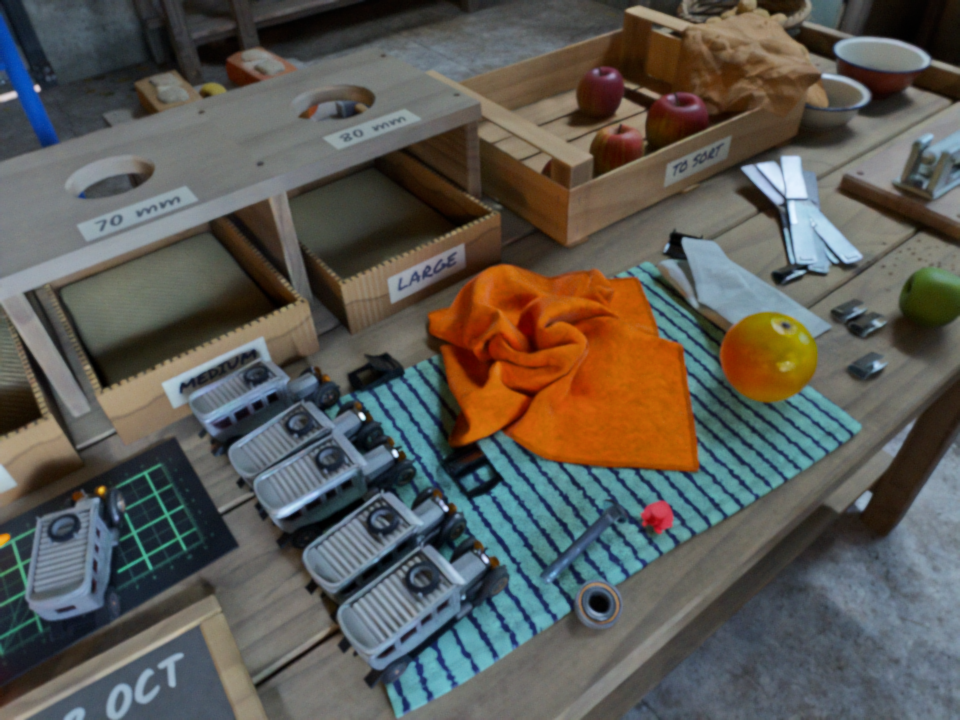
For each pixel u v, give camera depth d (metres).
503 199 0.819
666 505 0.518
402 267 0.671
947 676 1.198
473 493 0.533
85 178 0.628
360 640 0.405
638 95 1.026
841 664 1.221
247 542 0.517
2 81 3.124
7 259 0.525
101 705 0.428
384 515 0.466
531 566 0.491
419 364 0.640
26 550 0.514
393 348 0.663
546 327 0.610
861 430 0.574
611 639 0.456
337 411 0.602
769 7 1.134
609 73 0.945
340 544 0.451
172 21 2.859
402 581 0.431
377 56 0.787
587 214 0.749
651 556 0.494
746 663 1.230
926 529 1.407
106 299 0.703
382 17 3.701
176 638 0.458
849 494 1.297
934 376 0.614
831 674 1.210
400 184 0.851
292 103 0.708
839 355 0.637
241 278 0.720
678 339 0.652
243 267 0.747
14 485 0.541
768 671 1.218
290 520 0.485
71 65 3.201
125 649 0.452
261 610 0.478
